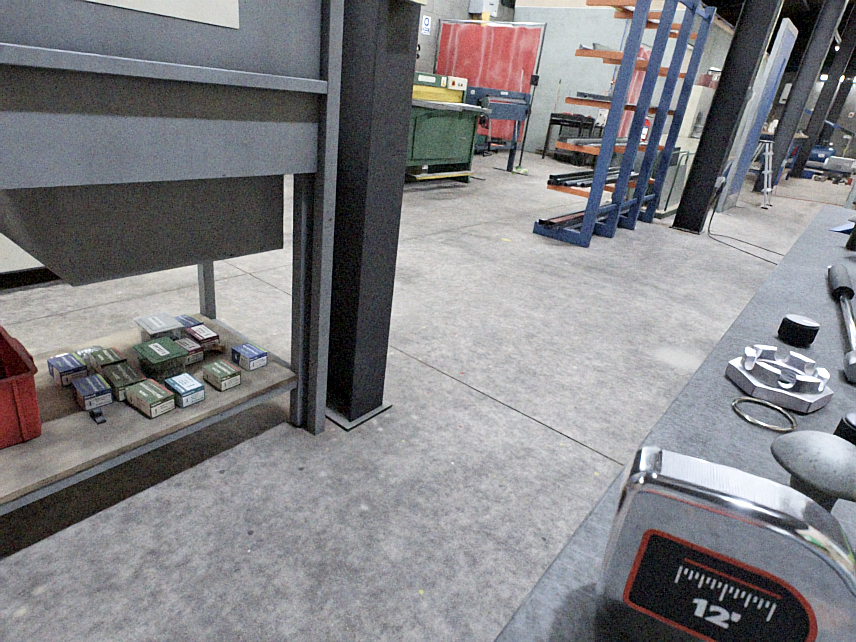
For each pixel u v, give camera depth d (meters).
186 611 1.072
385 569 1.214
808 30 14.948
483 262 3.450
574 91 9.569
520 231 4.351
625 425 1.881
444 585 1.194
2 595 1.064
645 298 3.174
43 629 1.012
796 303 0.468
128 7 0.894
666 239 4.715
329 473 1.478
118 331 2.064
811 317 0.438
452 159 5.853
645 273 3.660
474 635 1.096
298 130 1.235
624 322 2.780
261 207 1.323
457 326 2.482
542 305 2.865
